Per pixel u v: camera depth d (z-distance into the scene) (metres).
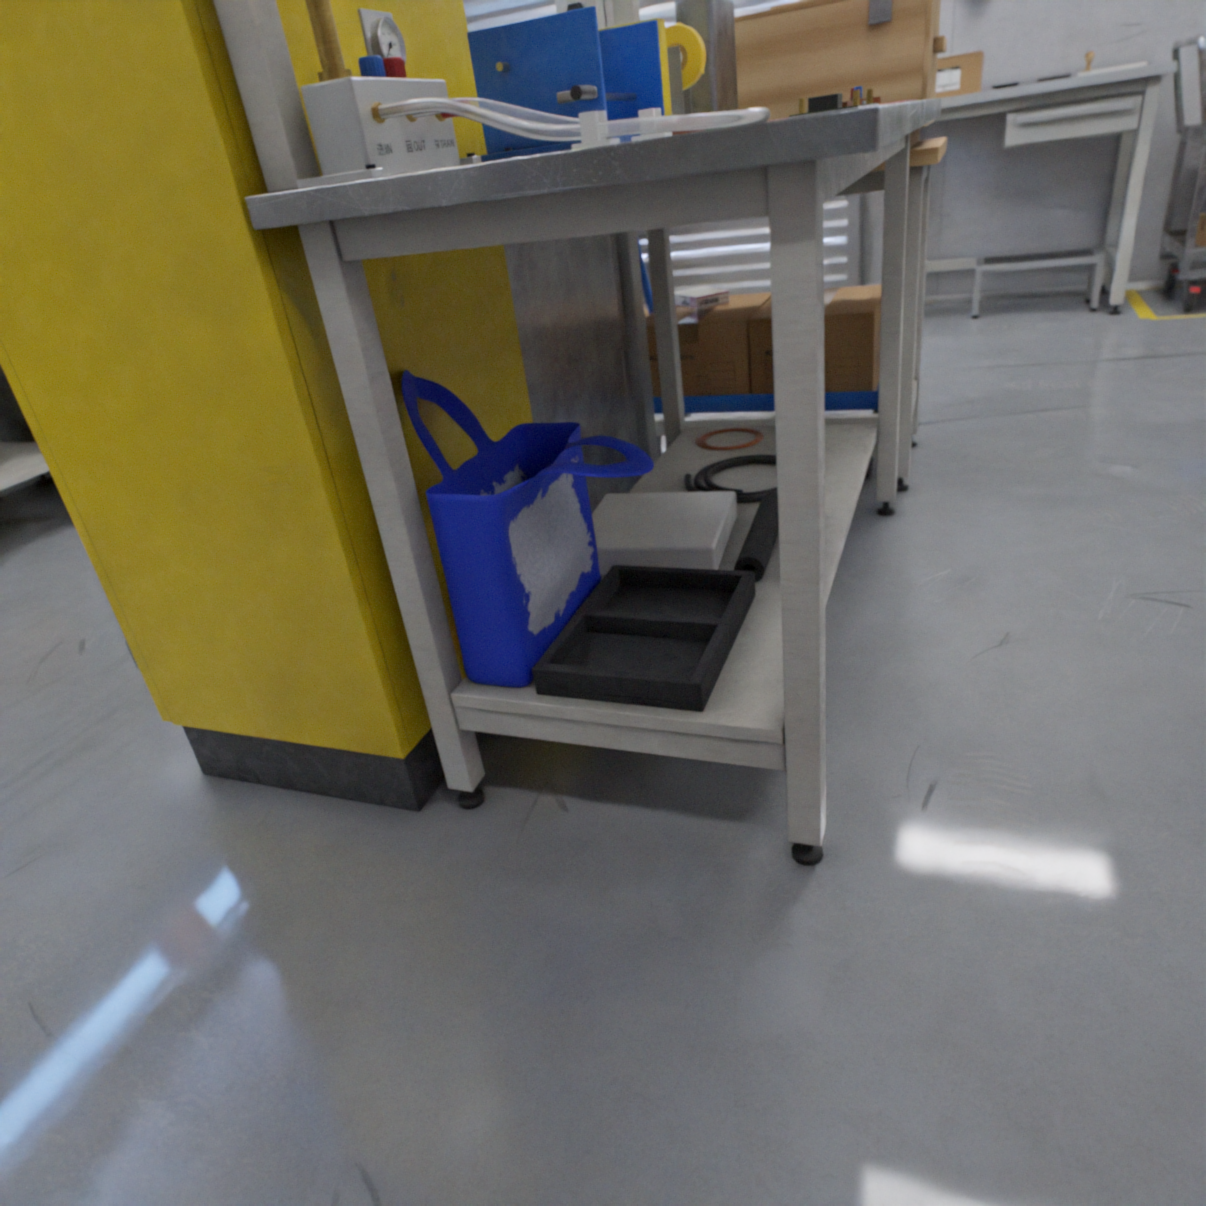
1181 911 0.943
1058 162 3.555
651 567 1.304
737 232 4.051
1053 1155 0.745
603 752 1.318
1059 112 3.052
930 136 3.660
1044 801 1.112
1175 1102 0.772
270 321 0.918
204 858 1.218
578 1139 0.806
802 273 0.736
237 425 1.005
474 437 1.178
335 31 0.813
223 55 0.831
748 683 1.073
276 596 1.124
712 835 1.133
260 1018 0.969
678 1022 0.900
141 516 1.139
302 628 1.136
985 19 3.417
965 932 0.953
